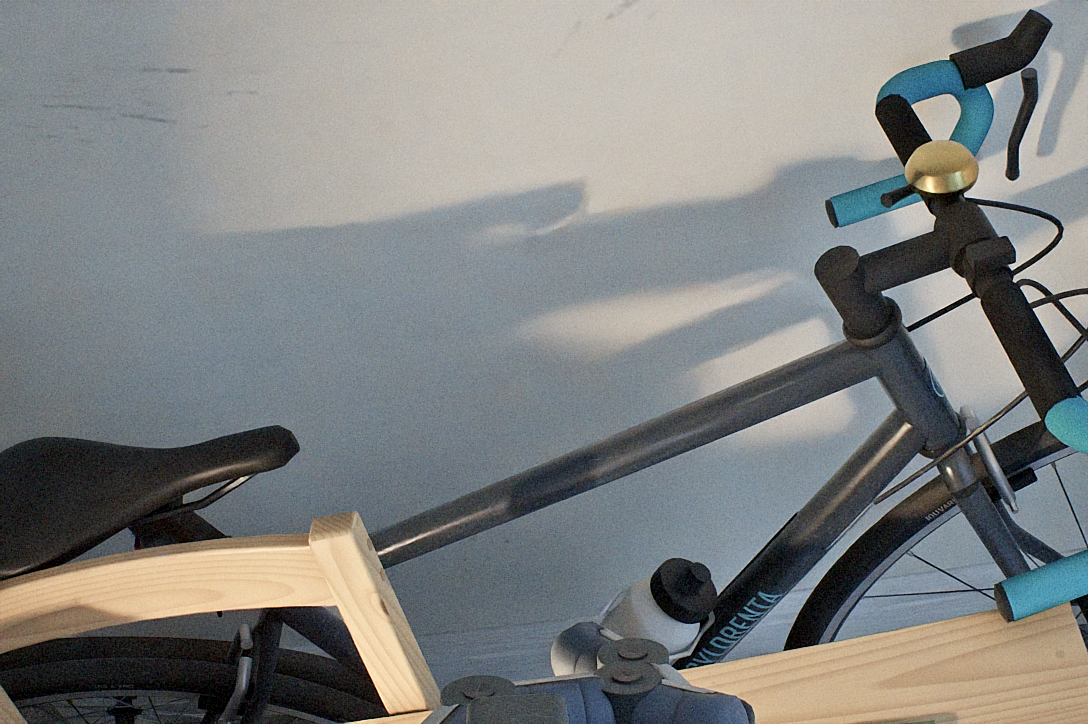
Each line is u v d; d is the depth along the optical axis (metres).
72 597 0.873
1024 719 0.748
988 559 1.529
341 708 1.151
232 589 0.858
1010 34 0.982
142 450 0.937
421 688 0.873
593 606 1.626
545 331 1.301
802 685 0.810
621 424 1.390
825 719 0.788
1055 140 1.109
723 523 1.499
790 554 1.052
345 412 1.397
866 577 1.094
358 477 1.472
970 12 1.027
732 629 1.111
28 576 0.874
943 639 0.806
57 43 1.084
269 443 0.905
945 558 1.531
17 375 1.382
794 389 0.916
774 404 0.921
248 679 1.074
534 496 0.964
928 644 0.806
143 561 0.854
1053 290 1.230
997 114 1.094
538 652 1.673
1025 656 0.779
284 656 1.248
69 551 0.890
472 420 1.397
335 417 1.404
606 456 0.950
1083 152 1.115
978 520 0.983
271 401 1.391
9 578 0.884
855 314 0.868
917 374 0.916
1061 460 1.401
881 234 1.195
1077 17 1.021
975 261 0.803
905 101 0.962
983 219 0.841
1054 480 1.425
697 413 0.934
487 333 1.307
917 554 1.527
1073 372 1.306
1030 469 1.010
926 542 1.510
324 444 1.435
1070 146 1.112
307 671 1.264
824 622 1.130
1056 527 1.483
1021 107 1.029
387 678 0.866
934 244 0.844
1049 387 0.730
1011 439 1.009
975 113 1.014
